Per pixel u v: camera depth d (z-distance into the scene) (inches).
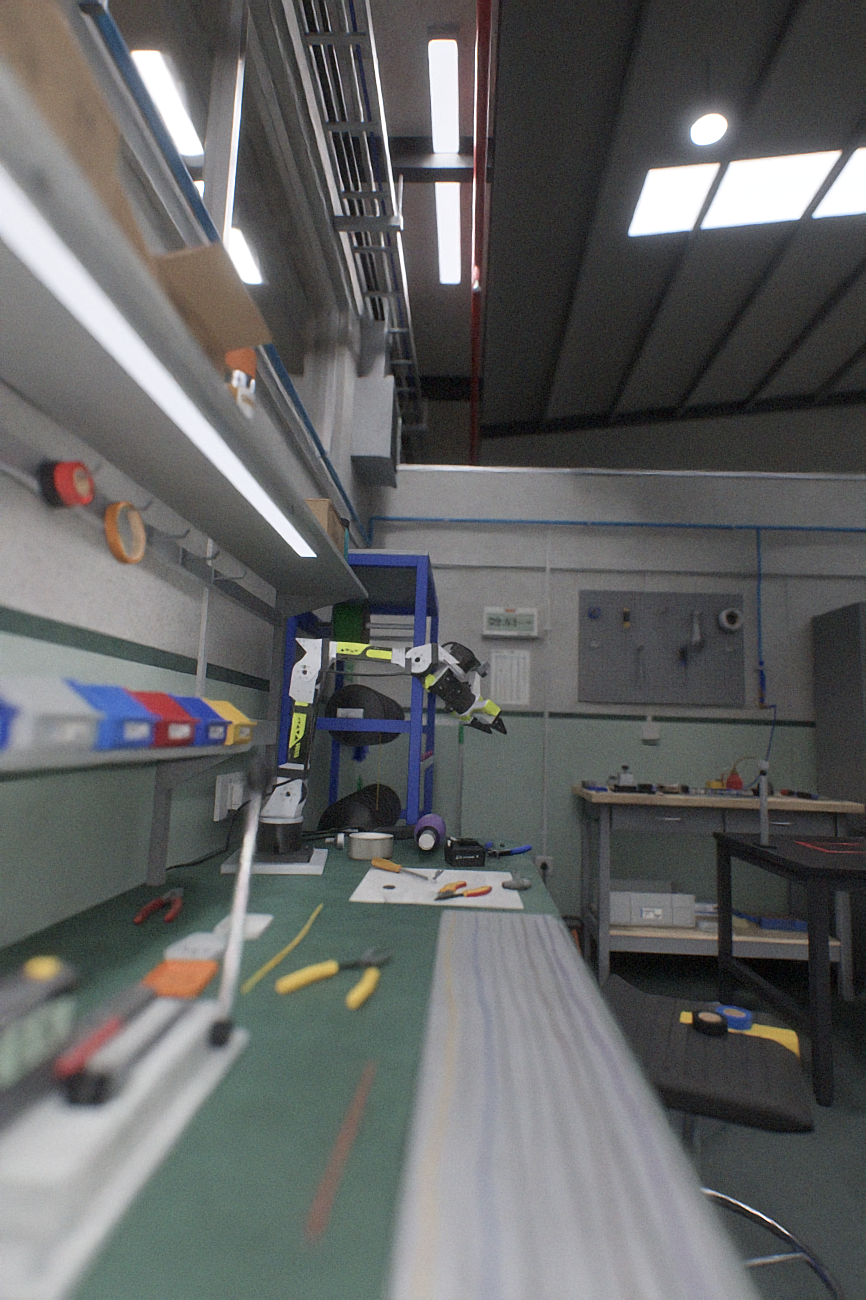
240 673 70.75
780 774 142.71
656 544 150.03
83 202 20.39
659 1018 47.56
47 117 20.38
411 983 31.05
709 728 144.46
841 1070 90.93
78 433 36.78
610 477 152.39
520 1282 14.15
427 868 57.72
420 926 40.28
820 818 120.00
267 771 25.72
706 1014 46.74
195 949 33.91
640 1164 18.24
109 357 29.00
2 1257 13.91
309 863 54.48
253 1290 13.80
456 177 109.24
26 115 17.61
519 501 152.40
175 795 55.73
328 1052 24.11
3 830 34.99
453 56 92.39
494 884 52.20
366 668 148.69
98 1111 16.73
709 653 145.58
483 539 151.55
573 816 143.07
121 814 47.02
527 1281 14.18
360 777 138.09
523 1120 20.13
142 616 49.15
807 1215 62.49
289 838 55.89
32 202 19.33
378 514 153.15
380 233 112.55
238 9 69.87
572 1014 27.16
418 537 152.13
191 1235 15.22
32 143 18.37
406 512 152.98
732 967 106.64
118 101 42.60
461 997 29.40
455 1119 20.06
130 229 28.64
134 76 42.78
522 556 150.73
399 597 109.02
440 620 149.50
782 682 145.18
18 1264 13.74
